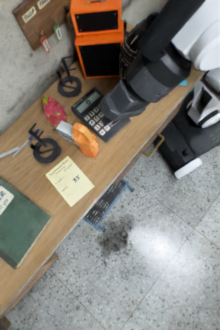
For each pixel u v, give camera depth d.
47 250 0.554
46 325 1.177
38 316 1.194
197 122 1.144
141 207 1.313
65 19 0.581
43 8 0.510
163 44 0.235
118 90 0.334
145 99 0.315
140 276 1.197
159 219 1.279
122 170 0.607
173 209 1.288
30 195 0.606
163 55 0.253
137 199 1.331
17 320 1.201
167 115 0.633
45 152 0.626
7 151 0.647
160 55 0.251
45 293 1.226
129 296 1.173
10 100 0.622
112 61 0.621
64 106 0.686
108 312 1.161
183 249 1.214
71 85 0.709
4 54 0.515
